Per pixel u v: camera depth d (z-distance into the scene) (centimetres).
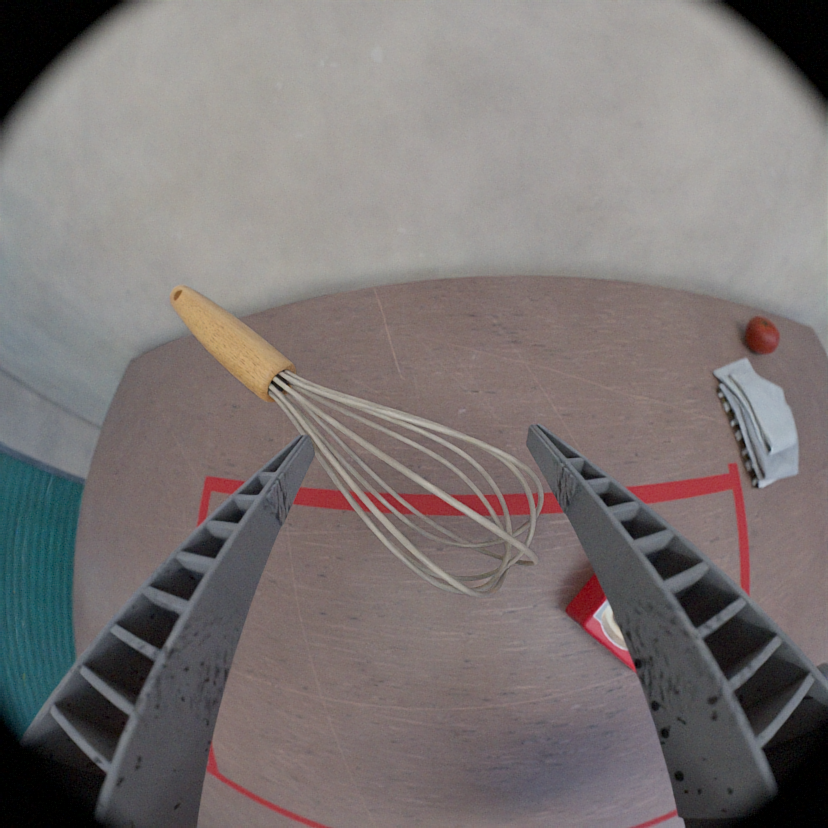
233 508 6.3
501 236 34.1
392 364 31.8
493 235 34.1
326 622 21.2
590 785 8.4
